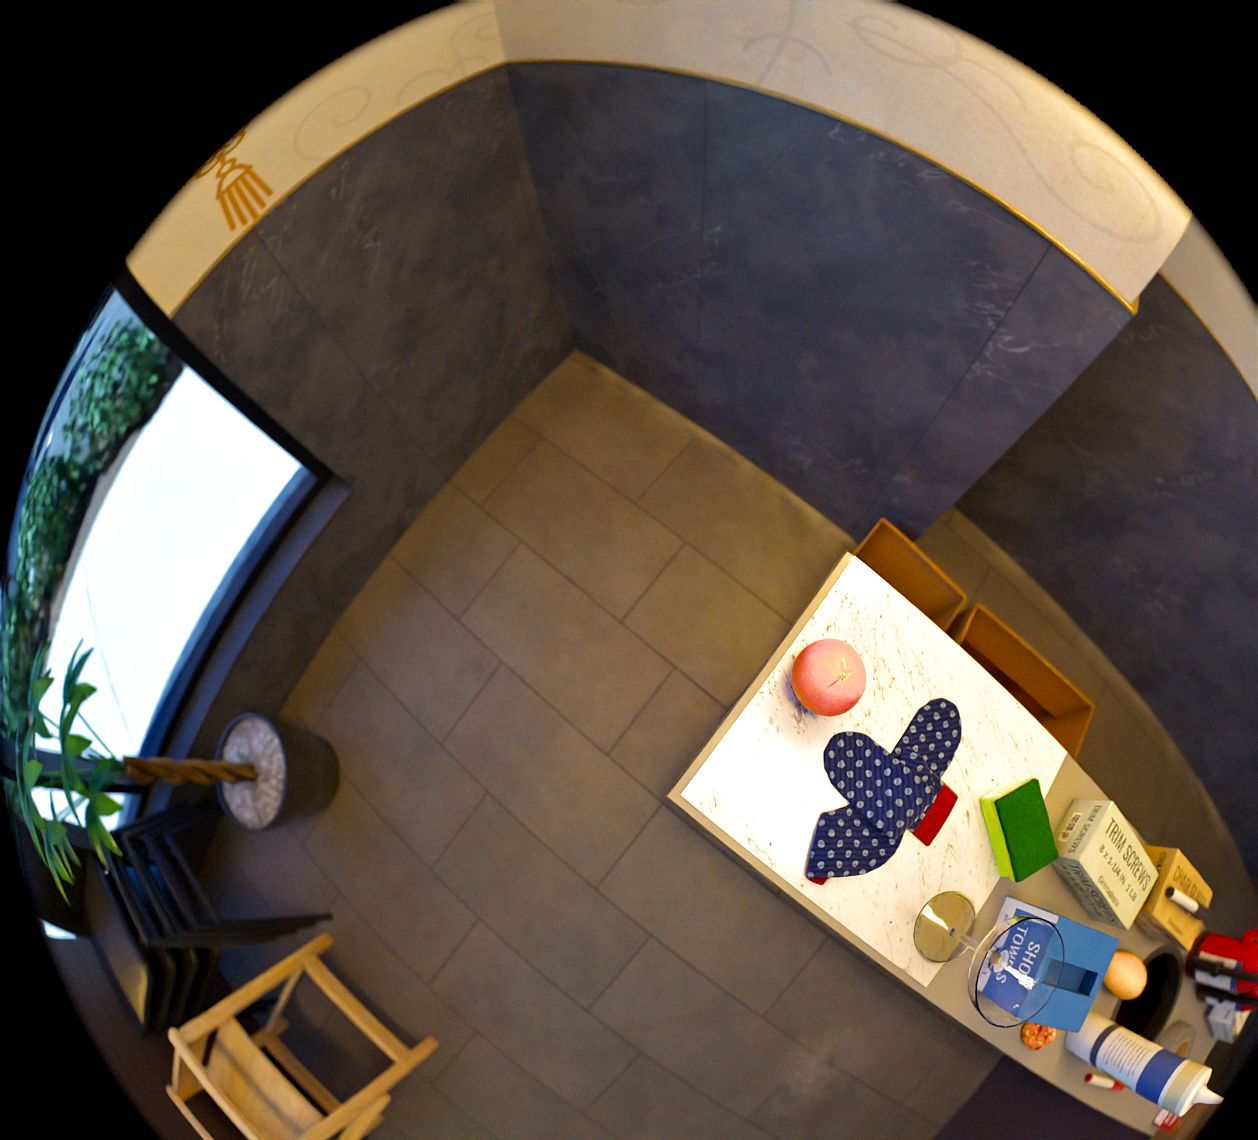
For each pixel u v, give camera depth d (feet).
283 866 4.371
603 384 5.121
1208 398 1.778
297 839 4.418
